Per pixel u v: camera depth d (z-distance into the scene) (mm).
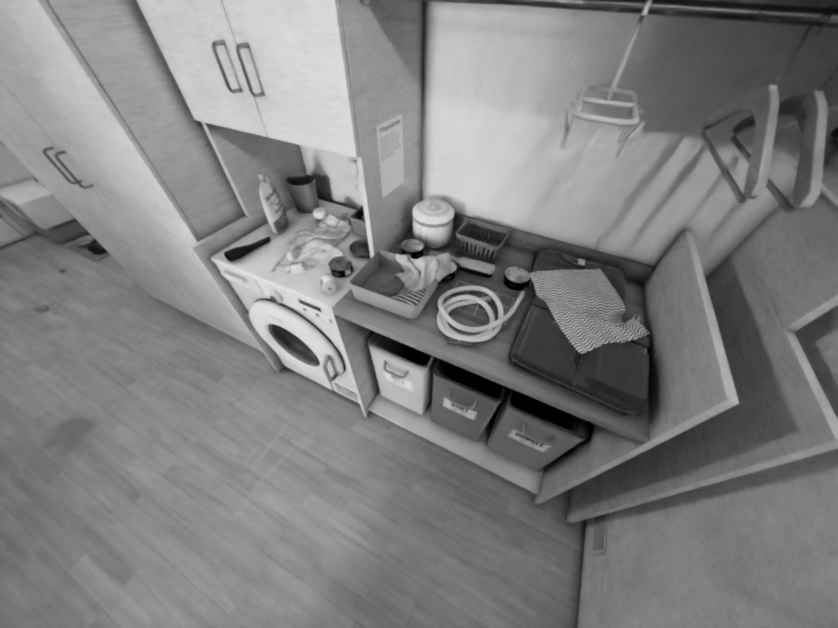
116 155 929
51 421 1490
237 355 1798
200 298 1565
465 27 795
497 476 1395
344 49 616
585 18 690
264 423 1524
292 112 763
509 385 763
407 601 1095
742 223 819
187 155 976
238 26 670
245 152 1108
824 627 447
